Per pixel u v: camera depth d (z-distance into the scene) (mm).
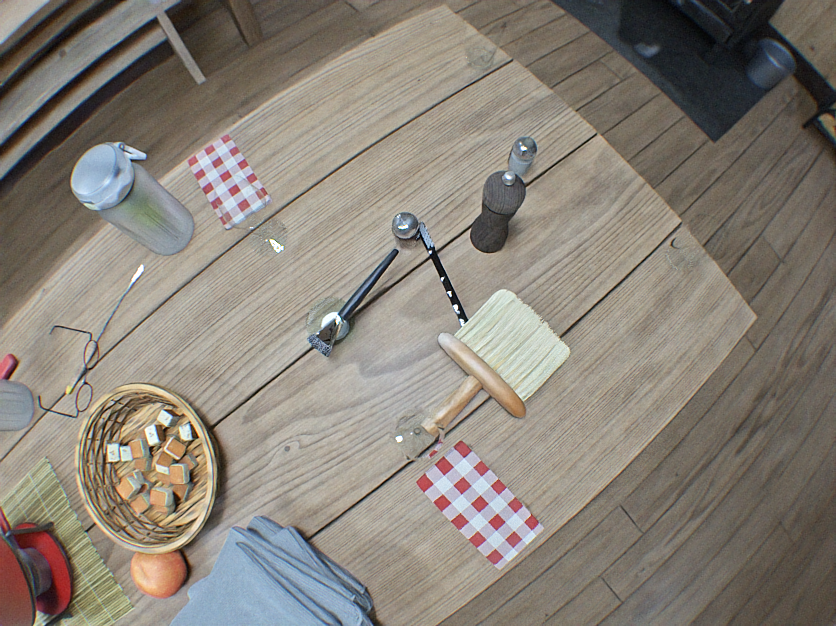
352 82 724
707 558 1209
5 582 377
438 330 627
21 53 962
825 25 1309
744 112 1590
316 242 657
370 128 701
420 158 687
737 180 1514
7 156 1267
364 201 671
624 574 1211
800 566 1175
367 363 618
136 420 592
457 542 563
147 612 532
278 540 506
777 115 1605
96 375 614
